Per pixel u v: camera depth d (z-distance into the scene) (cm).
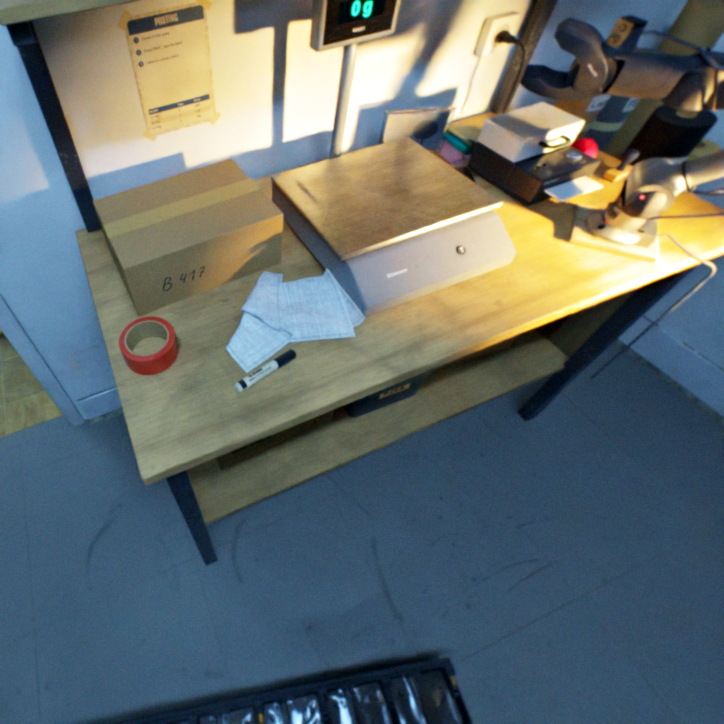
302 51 100.8
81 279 123.8
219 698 117.0
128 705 117.5
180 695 118.0
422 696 104.4
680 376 163.6
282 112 110.0
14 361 195.0
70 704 118.6
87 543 143.9
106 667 122.9
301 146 119.3
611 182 106.8
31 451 166.5
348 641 122.7
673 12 135.7
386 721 102.3
